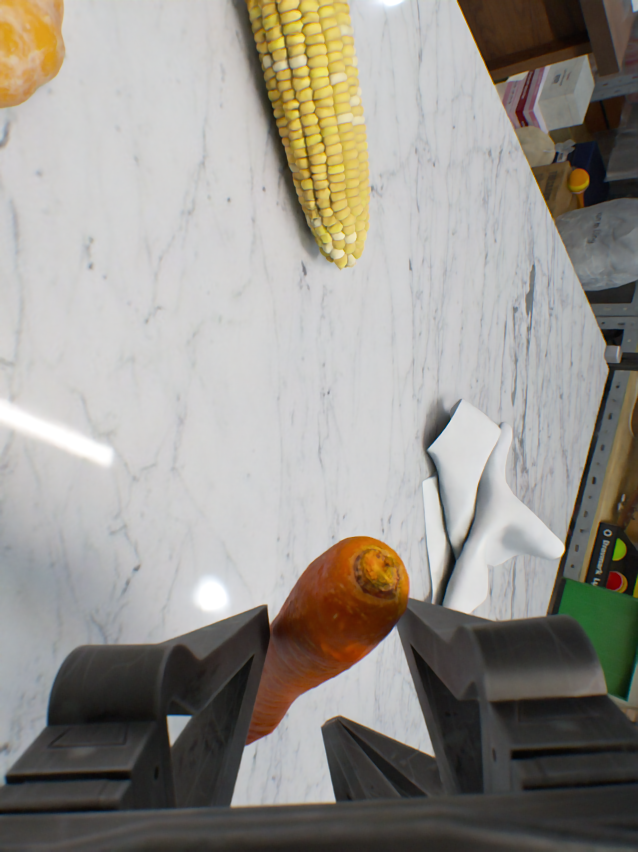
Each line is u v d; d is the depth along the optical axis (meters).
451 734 0.123
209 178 0.266
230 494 0.301
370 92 0.345
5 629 0.222
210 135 0.264
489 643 0.093
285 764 0.365
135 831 0.053
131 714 0.092
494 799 0.070
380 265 0.374
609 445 1.550
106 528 0.250
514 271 0.529
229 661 0.129
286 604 0.157
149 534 0.267
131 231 0.241
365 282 0.364
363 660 0.419
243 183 0.282
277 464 0.325
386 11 0.346
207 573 0.296
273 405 0.317
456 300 0.455
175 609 0.283
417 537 0.456
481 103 0.446
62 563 0.236
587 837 0.051
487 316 0.499
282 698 0.183
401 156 0.376
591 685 0.088
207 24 0.255
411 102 0.377
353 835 0.051
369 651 0.144
